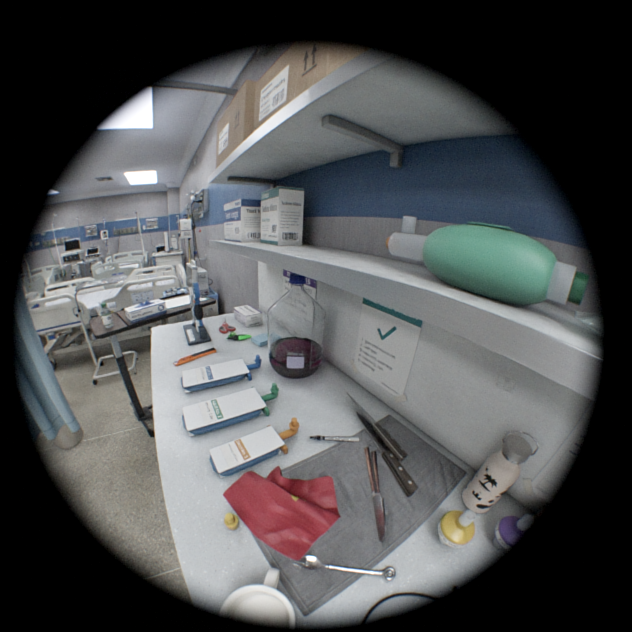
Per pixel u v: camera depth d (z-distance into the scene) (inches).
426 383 21.19
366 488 16.64
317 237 31.41
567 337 5.87
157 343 36.74
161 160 116.87
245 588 8.01
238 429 21.94
